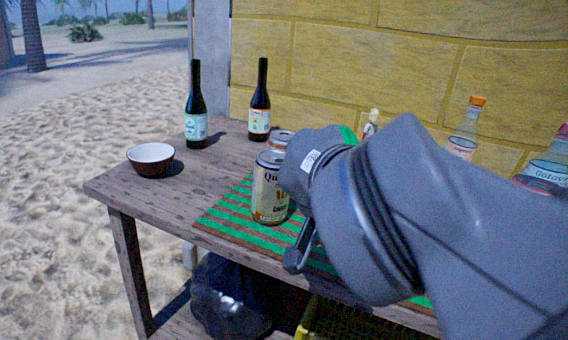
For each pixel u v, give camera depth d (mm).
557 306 77
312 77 873
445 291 100
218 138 906
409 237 111
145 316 901
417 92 735
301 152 264
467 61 641
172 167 744
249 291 856
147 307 898
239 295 849
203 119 797
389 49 728
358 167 136
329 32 791
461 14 609
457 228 99
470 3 593
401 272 121
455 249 100
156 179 693
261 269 490
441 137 746
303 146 267
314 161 242
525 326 80
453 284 98
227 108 1071
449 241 101
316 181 155
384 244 121
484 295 89
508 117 640
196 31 998
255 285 860
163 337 956
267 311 848
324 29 794
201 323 1009
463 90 670
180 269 1521
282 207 522
